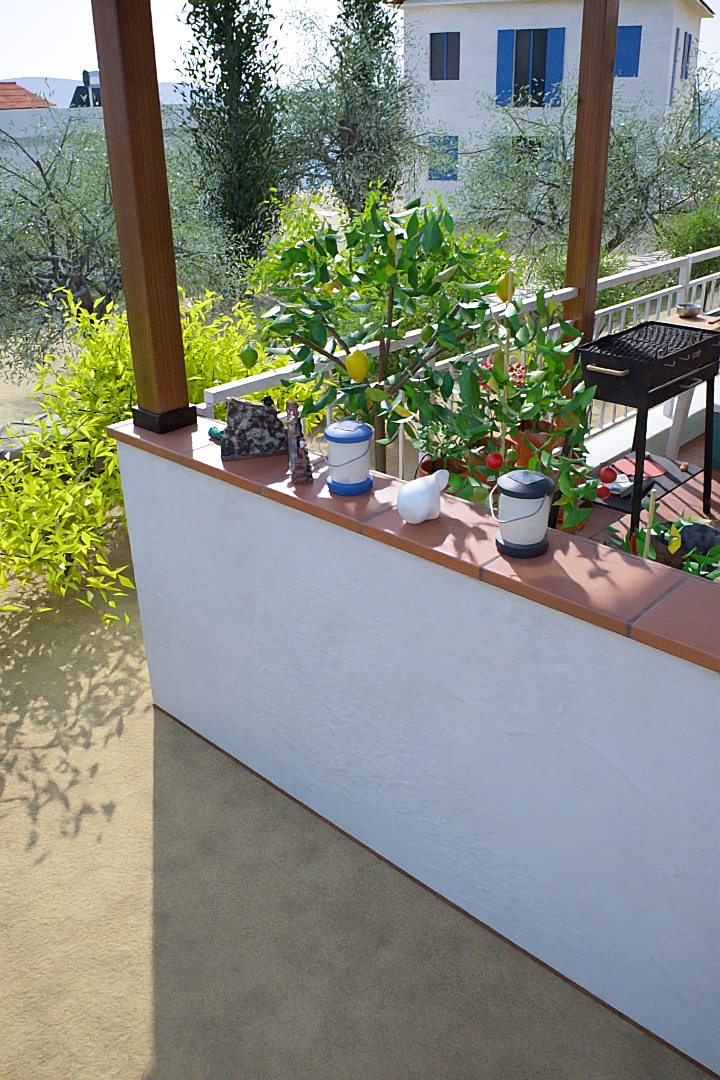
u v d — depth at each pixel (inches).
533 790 70.98
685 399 167.17
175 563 97.09
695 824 61.21
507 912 78.17
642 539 77.06
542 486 65.25
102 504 136.57
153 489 95.20
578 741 66.07
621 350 147.87
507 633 67.41
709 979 64.82
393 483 80.70
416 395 88.44
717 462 175.70
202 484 88.58
